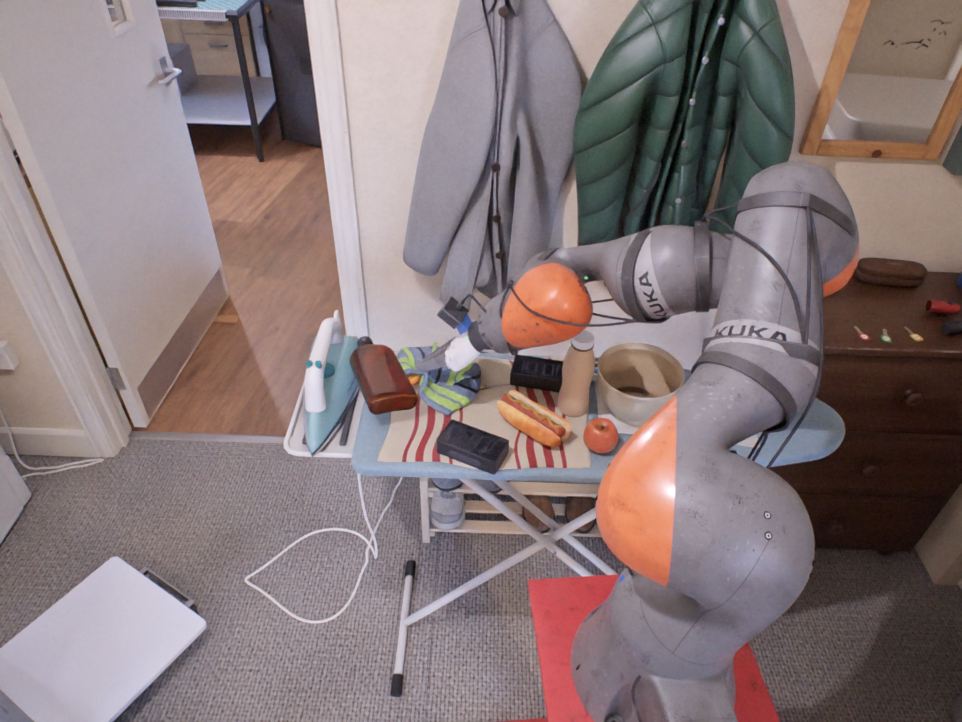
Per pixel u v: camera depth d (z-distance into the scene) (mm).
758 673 1022
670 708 834
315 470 2317
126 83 2170
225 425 2465
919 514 1930
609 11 1422
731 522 704
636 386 1373
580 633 1030
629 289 985
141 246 2321
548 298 1053
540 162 1572
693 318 1925
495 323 1142
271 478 2284
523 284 1094
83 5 1935
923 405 1660
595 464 1238
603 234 1588
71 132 1921
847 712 1754
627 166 1470
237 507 2189
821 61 1477
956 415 1679
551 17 1354
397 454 1240
